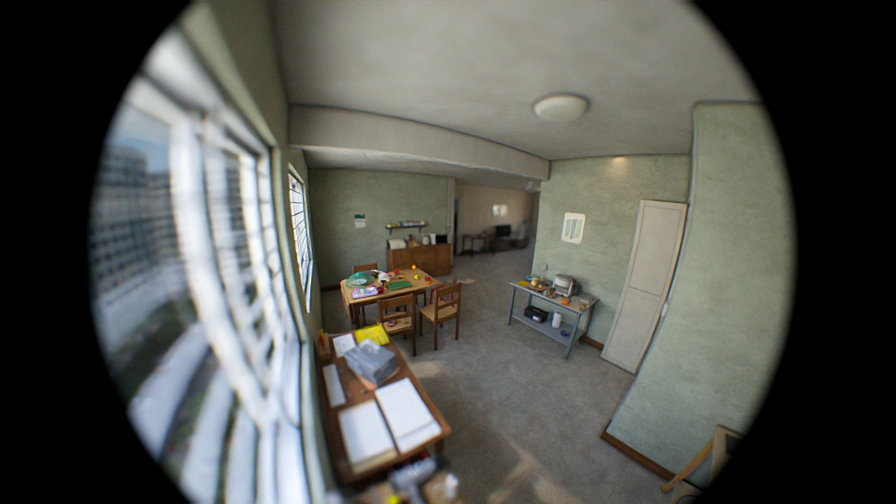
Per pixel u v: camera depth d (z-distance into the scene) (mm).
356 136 1384
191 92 244
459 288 2553
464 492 1002
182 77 191
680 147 1281
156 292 163
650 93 746
